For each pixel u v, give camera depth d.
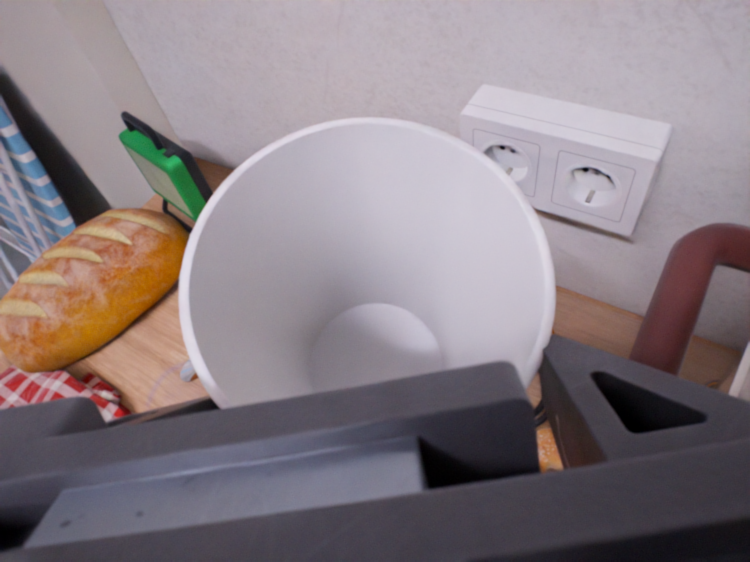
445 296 0.181
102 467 0.056
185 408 0.098
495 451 0.055
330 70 0.525
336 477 0.051
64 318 0.580
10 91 1.064
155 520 0.051
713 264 0.183
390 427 0.054
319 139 0.126
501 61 0.415
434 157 0.129
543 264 0.111
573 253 0.536
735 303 0.470
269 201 0.135
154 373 0.603
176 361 0.607
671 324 0.169
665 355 0.163
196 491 0.053
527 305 0.119
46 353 0.586
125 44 0.689
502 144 0.448
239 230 0.131
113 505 0.054
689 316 0.171
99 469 0.057
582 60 0.378
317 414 0.057
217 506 0.051
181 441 0.057
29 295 0.587
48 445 0.062
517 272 0.125
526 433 0.054
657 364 0.162
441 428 0.054
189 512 0.051
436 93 0.475
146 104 0.748
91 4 0.634
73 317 0.583
